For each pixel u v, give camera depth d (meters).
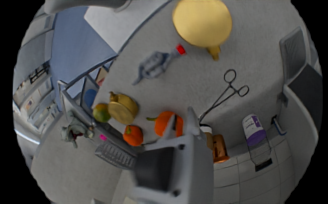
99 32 0.304
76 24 0.779
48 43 0.757
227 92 0.223
